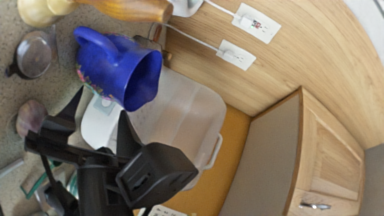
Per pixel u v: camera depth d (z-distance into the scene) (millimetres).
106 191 90
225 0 282
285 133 362
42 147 68
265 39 319
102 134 224
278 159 337
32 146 62
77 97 122
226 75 507
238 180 476
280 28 275
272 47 331
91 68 139
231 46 389
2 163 51
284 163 305
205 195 472
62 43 125
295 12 221
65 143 86
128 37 165
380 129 226
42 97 123
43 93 124
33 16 57
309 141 285
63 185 197
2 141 56
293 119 353
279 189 268
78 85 195
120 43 148
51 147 79
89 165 92
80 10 123
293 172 258
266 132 470
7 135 66
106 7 58
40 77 110
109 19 187
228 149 568
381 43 101
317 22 205
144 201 72
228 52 392
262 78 439
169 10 65
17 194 68
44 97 127
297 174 242
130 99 211
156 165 72
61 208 136
